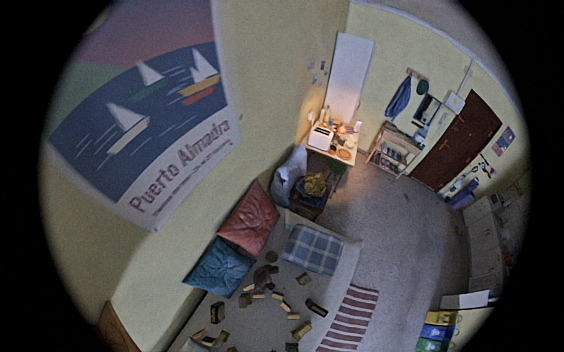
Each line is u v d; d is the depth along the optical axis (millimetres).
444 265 1008
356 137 1559
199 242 537
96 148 100
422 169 1894
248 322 550
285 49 489
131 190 203
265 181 1023
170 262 377
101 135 104
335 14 671
